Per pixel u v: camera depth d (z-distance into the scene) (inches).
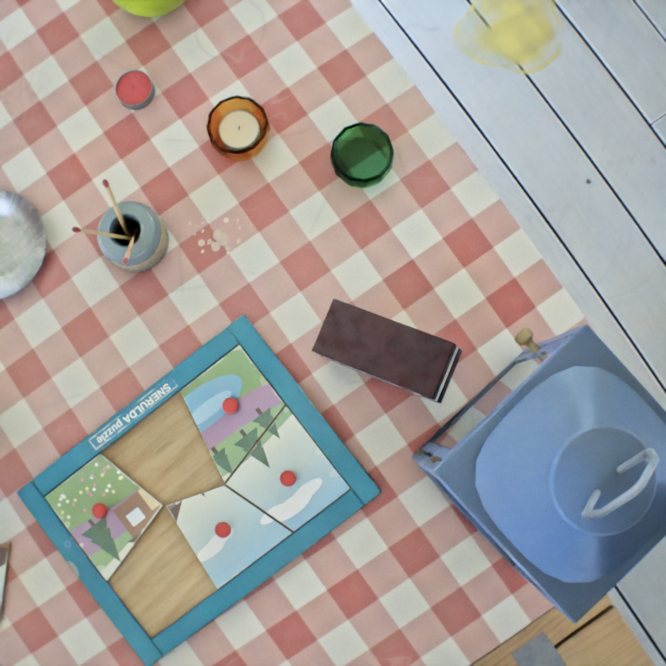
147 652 34.11
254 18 36.53
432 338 32.55
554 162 65.73
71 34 36.67
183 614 34.45
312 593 34.57
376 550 34.66
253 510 34.50
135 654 34.50
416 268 35.52
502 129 66.02
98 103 36.37
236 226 35.81
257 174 35.97
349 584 34.57
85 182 36.11
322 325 33.86
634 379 25.56
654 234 65.13
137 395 35.35
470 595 34.43
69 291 35.75
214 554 34.39
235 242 35.76
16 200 35.60
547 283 35.36
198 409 34.86
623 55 66.33
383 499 34.81
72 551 34.50
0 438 35.32
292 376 35.28
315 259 35.64
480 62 66.43
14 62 36.63
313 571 34.64
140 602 34.52
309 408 34.77
